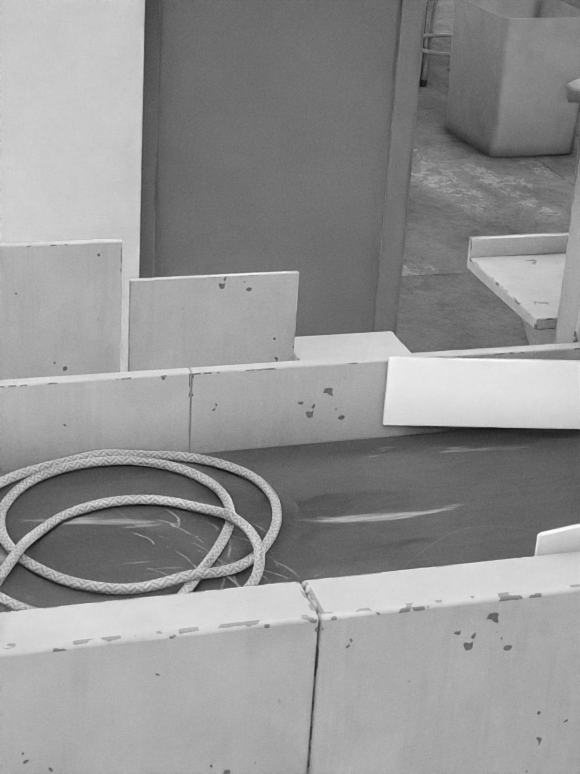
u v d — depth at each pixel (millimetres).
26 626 983
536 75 5247
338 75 2739
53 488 1276
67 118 2624
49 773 1002
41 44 2549
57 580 1144
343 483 1308
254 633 1003
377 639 1033
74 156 2658
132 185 2744
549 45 5216
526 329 1560
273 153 2797
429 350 3809
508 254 1600
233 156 2802
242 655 1007
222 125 2780
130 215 2764
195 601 1020
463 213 4775
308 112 2766
